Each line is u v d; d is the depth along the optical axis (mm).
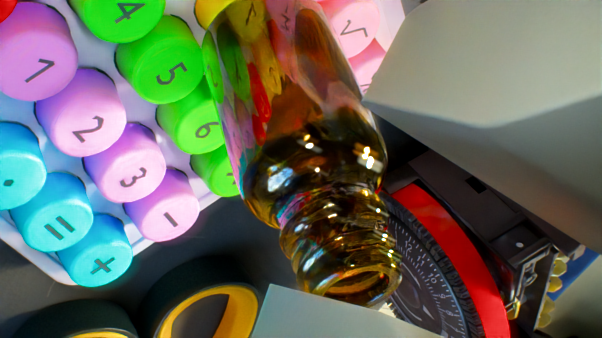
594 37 59
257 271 265
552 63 62
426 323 247
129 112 175
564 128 62
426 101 76
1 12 133
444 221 221
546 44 63
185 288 234
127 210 192
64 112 154
